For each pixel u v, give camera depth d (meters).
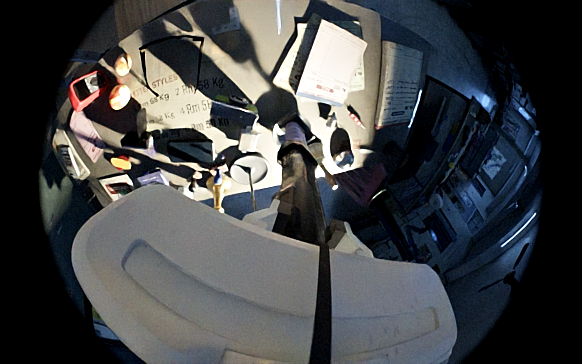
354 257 0.070
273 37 0.257
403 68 0.334
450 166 1.214
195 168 0.450
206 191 0.531
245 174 0.514
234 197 1.859
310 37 0.268
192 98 0.304
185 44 0.203
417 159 2.060
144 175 0.372
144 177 0.376
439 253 2.795
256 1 0.178
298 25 0.240
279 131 0.442
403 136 0.603
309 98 0.377
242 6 0.180
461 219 3.362
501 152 2.878
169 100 0.281
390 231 2.167
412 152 1.869
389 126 0.503
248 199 1.952
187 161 0.403
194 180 0.445
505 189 2.063
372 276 0.059
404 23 0.714
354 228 3.352
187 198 0.070
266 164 0.501
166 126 0.323
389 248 3.077
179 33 0.176
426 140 1.772
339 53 0.298
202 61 0.250
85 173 0.229
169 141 0.344
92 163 0.242
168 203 0.060
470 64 0.933
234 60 0.275
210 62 0.259
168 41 0.177
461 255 2.480
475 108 0.678
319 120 0.455
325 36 0.260
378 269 0.064
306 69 0.318
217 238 0.056
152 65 0.198
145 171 0.383
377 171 0.855
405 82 0.374
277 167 0.545
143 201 0.051
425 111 1.353
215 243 0.054
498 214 1.610
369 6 0.630
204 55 0.242
